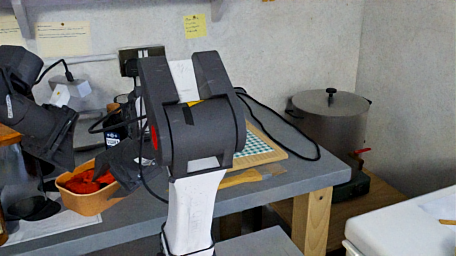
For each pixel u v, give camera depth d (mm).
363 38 1650
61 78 757
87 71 1272
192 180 441
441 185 1417
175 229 515
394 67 1523
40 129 691
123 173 753
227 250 784
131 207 825
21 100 619
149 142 695
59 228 764
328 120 1346
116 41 1274
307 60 1599
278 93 1600
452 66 1298
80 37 1223
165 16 1308
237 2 1392
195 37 1370
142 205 831
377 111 1647
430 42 1359
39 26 1168
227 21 1402
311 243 1053
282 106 1631
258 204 887
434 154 1422
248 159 982
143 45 1311
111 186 804
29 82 670
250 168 966
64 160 757
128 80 1336
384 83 1585
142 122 602
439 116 1376
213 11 1319
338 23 1595
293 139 1108
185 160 410
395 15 1478
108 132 980
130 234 780
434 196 943
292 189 913
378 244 796
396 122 1562
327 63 1645
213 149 414
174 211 501
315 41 1582
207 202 483
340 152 1392
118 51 1252
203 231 524
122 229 769
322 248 1079
